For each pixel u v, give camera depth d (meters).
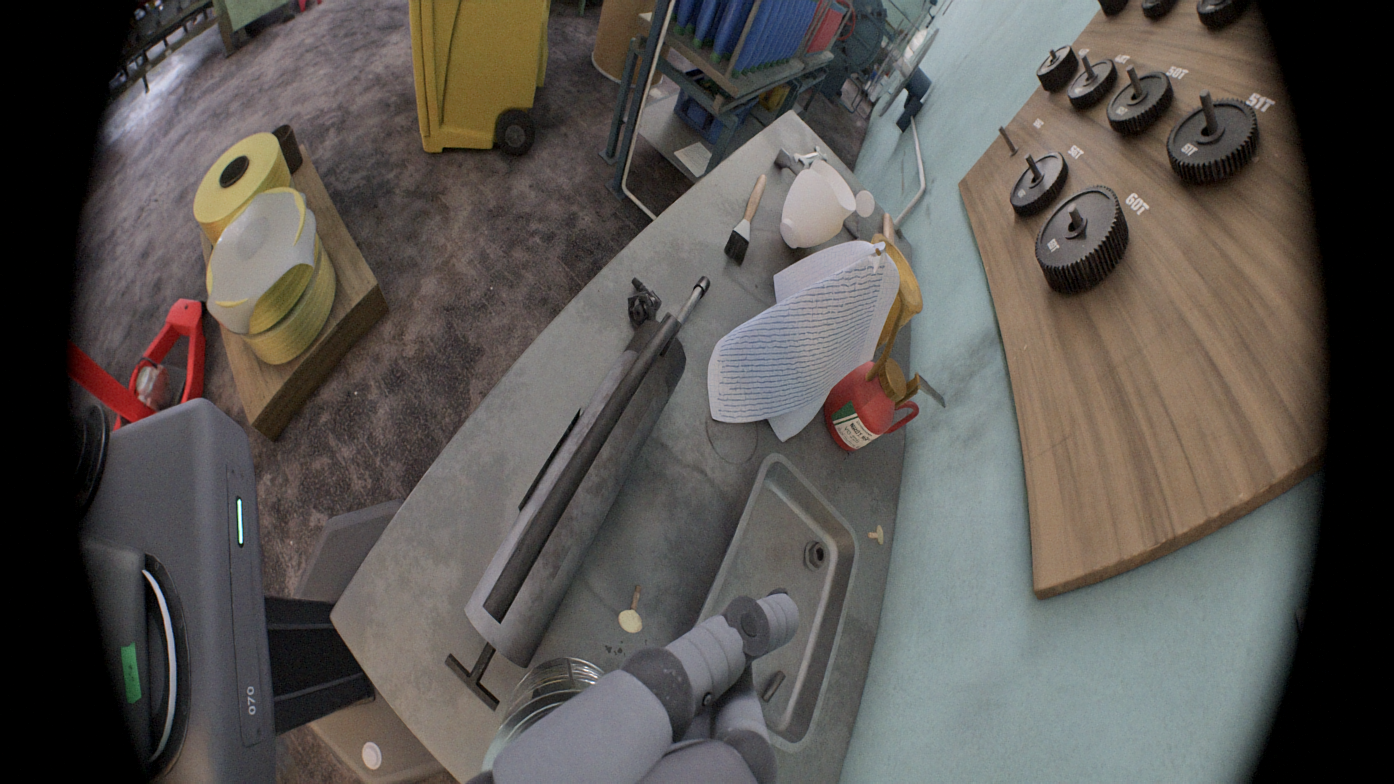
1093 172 0.261
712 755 0.059
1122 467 0.148
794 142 0.751
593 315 0.350
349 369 0.814
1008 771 0.137
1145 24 0.166
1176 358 0.118
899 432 0.501
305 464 0.651
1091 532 0.157
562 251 1.352
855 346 0.342
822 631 0.311
